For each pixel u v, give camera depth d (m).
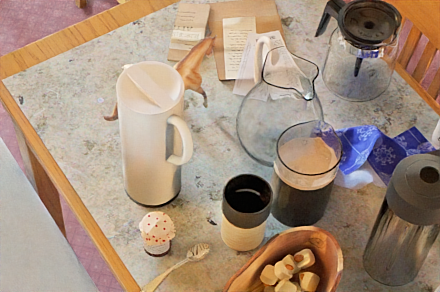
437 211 1.273
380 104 1.669
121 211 1.565
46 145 1.639
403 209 1.293
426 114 1.655
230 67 1.714
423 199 1.269
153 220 1.466
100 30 1.779
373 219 1.546
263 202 1.465
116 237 1.539
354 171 1.580
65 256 1.880
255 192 1.471
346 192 1.574
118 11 1.804
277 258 1.453
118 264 1.516
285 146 1.460
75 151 1.631
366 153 1.577
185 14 1.785
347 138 1.618
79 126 1.659
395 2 1.777
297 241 1.436
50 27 2.795
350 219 1.547
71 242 2.409
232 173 1.599
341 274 1.374
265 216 1.429
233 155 1.619
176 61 1.730
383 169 1.588
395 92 1.682
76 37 1.772
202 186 1.587
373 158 1.596
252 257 1.417
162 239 1.463
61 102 1.687
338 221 1.545
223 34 1.753
